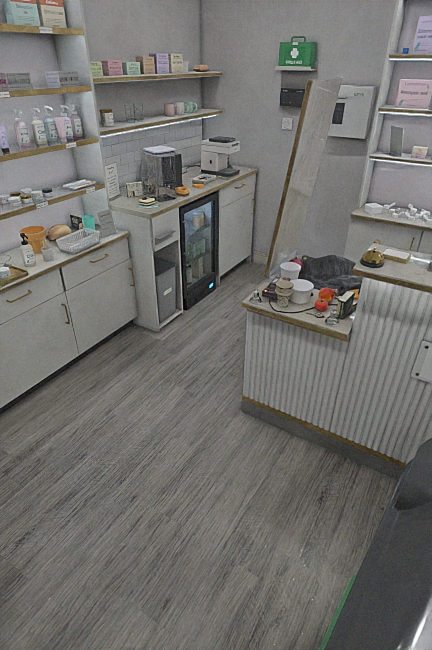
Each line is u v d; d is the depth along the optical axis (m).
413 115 2.839
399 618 0.519
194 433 2.238
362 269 1.480
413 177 3.013
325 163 3.311
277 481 1.987
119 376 2.636
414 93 2.671
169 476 2.009
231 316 3.249
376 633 0.523
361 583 0.603
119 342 2.949
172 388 2.542
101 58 2.633
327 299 1.878
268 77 3.239
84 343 2.682
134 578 1.615
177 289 3.168
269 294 1.937
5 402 2.285
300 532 1.774
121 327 3.052
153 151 2.590
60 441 2.189
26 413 2.360
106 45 2.636
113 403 2.430
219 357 2.805
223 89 3.474
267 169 3.594
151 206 2.678
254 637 1.452
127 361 2.766
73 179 2.702
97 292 2.647
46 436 2.218
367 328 1.708
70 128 2.392
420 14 2.577
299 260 2.176
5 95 1.946
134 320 3.140
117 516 1.833
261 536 1.758
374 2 2.681
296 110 3.242
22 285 2.160
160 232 2.706
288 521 1.816
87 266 2.509
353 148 3.150
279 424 2.258
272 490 1.945
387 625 0.522
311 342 1.887
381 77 2.848
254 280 3.775
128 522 1.810
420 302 1.538
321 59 2.990
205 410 2.384
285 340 1.961
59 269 2.384
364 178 2.999
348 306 1.796
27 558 1.679
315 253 3.720
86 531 1.775
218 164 3.362
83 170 2.666
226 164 3.467
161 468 2.047
